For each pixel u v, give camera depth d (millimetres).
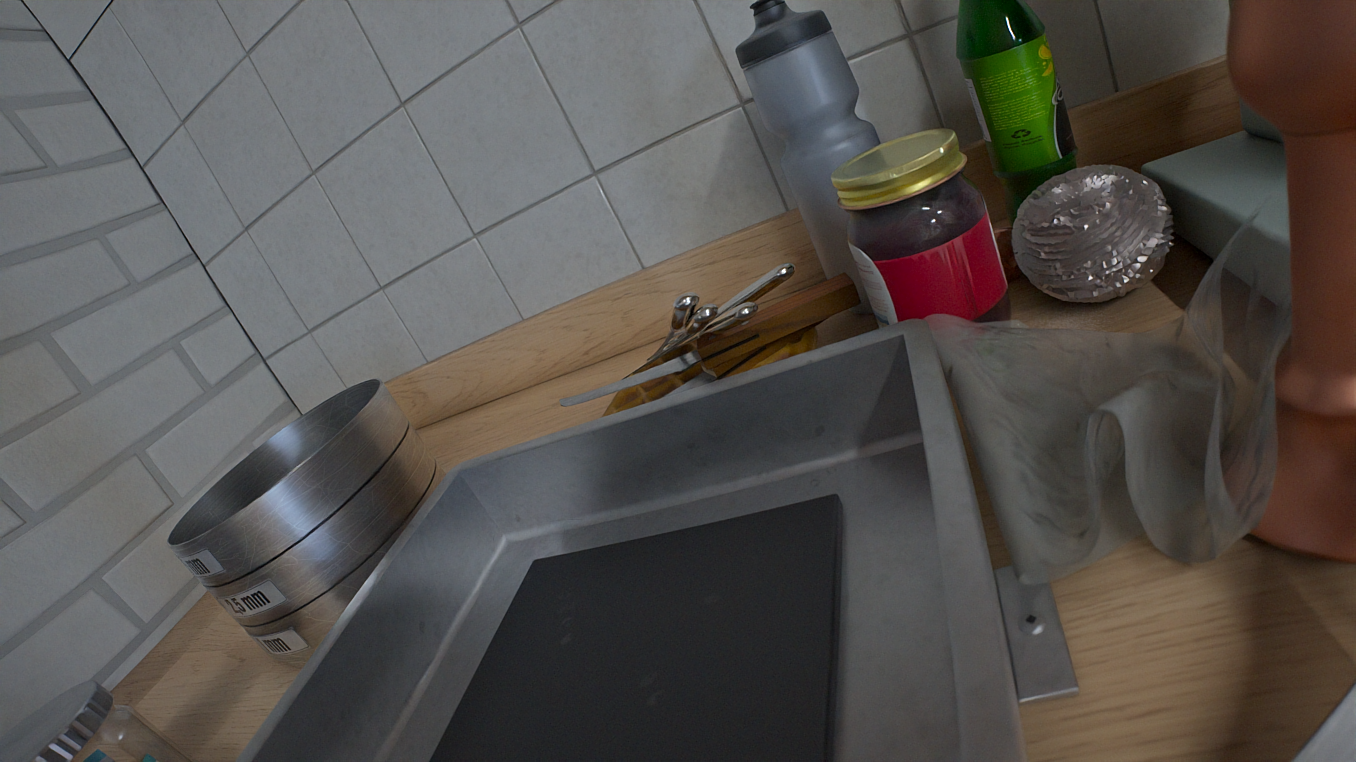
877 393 306
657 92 544
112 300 637
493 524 409
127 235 666
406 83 581
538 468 377
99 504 573
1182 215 327
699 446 344
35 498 523
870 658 218
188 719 413
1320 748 120
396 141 615
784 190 565
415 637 324
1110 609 197
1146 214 307
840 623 239
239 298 770
